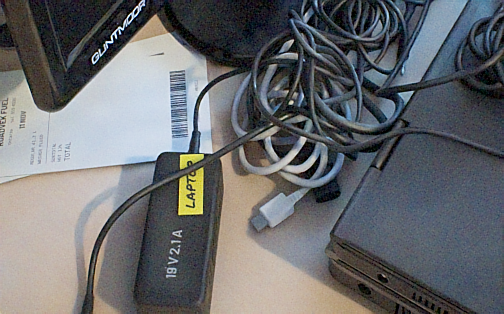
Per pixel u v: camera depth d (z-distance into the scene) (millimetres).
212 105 536
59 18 402
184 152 483
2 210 498
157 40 569
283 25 555
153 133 523
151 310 434
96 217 492
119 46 449
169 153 482
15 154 519
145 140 521
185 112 532
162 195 466
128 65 557
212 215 457
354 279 445
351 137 510
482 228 417
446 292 398
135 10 450
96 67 437
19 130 530
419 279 403
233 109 525
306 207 490
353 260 424
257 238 479
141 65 556
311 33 506
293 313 452
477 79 472
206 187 467
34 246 483
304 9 561
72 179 509
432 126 454
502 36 479
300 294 458
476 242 413
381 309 451
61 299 463
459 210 423
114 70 555
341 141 470
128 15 446
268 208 482
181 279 435
